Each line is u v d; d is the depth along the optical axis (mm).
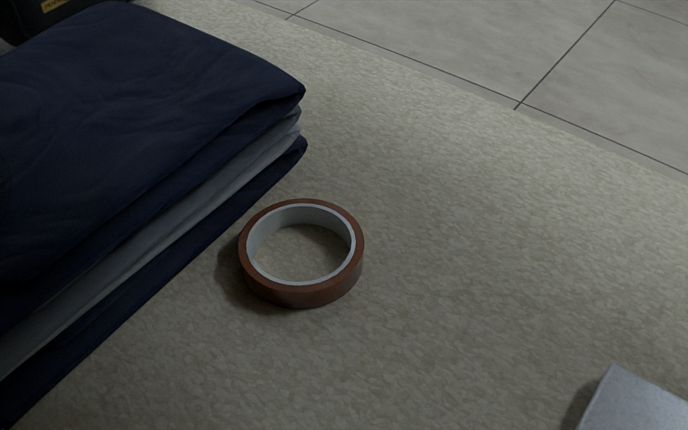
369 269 481
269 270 481
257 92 501
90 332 430
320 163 566
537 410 396
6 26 665
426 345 433
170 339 437
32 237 398
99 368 420
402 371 419
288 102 518
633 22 1116
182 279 475
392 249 494
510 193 537
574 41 1062
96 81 533
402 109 621
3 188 439
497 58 1019
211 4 782
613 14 1136
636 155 848
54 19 685
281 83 517
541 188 541
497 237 502
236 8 773
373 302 459
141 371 419
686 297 456
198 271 480
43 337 385
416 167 561
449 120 608
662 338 432
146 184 433
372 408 400
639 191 538
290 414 398
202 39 568
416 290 466
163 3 789
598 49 1044
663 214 518
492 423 391
